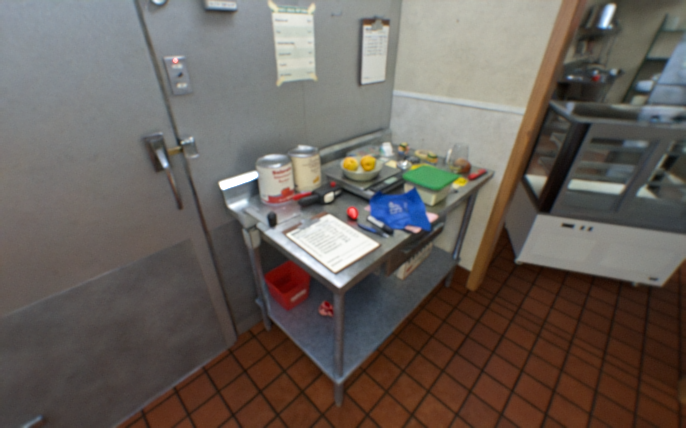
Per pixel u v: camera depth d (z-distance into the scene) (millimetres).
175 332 1379
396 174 1447
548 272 2216
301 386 1501
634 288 2077
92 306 1074
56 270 955
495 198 1703
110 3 808
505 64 1418
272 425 1351
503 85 1457
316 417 1379
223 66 1107
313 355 1357
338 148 1674
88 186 930
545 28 1266
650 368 1580
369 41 1562
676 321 1838
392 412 1397
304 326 1492
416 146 1941
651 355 1644
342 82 1563
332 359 1340
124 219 1040
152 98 962
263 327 1803
